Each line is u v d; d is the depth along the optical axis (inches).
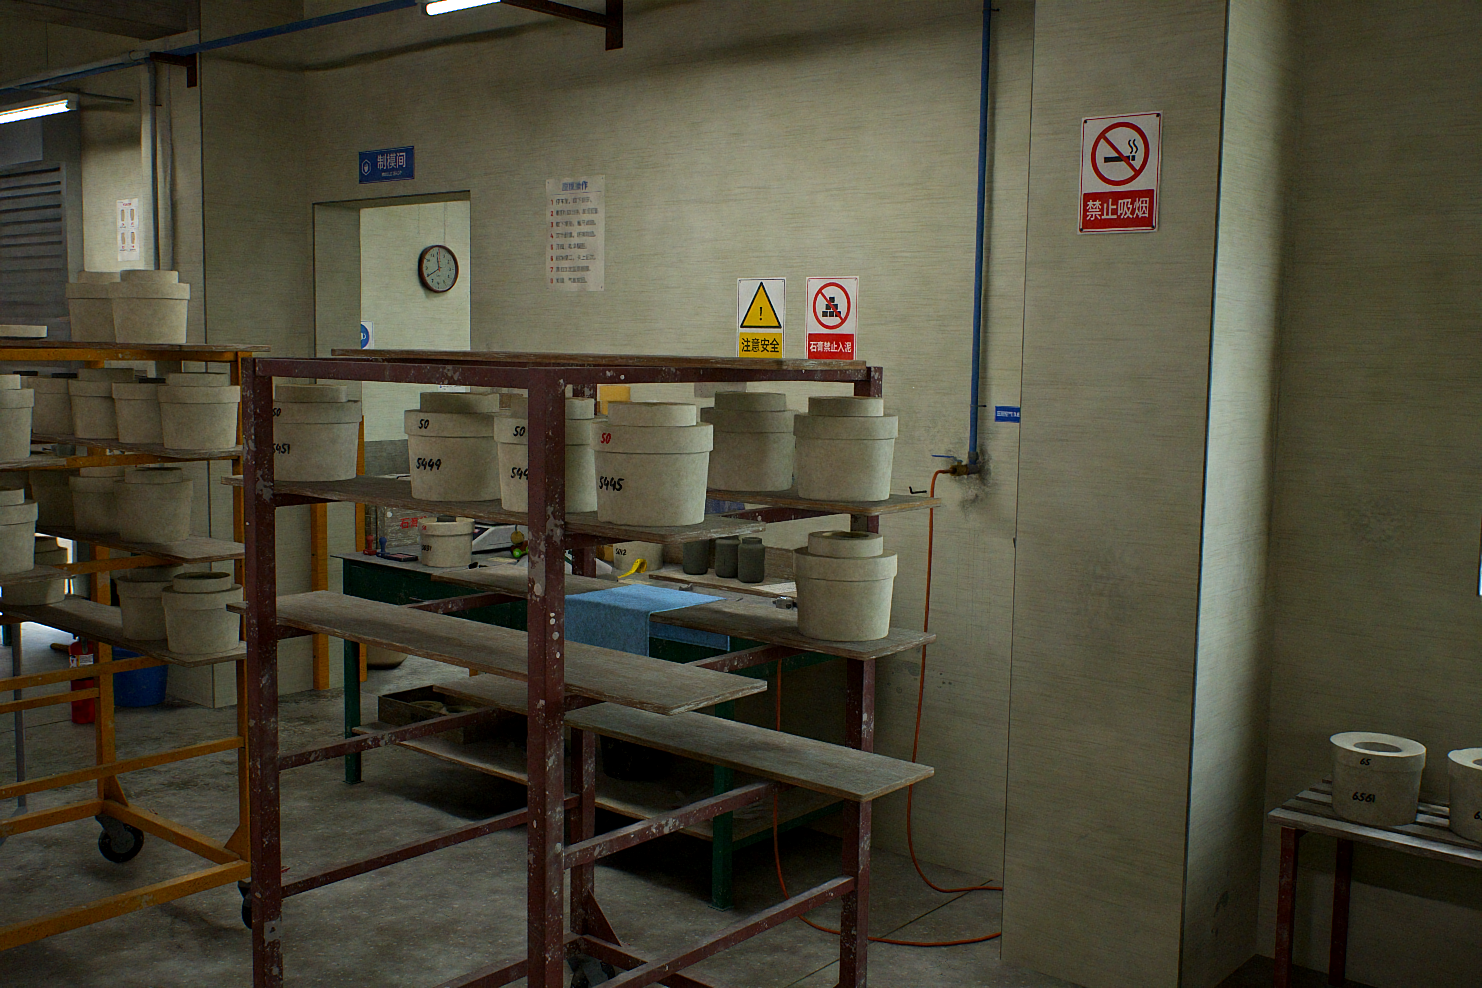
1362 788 127.29
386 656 270.51
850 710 111.07
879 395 108.78
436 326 344.69
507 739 196.64
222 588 139.75
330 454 108.36
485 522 205.07
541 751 85.89
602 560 192.71
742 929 101.80
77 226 296.09
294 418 107.00
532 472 84.72
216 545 142.13
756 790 101.76
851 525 109.82
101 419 147.23
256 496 103.60
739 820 164.96
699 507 86.83
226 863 148.85
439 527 189.41
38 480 153.55
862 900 112.42
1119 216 133.89
